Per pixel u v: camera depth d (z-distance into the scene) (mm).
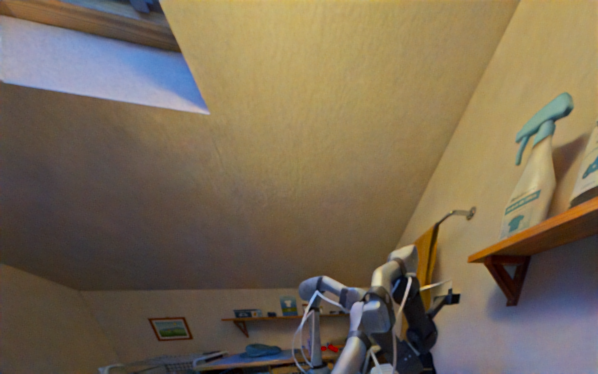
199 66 459
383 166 726
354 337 284
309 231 1001
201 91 497
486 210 557
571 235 344
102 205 754
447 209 716
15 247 900
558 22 365
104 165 629
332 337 1820
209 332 1566
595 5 319
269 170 697
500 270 449
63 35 479
